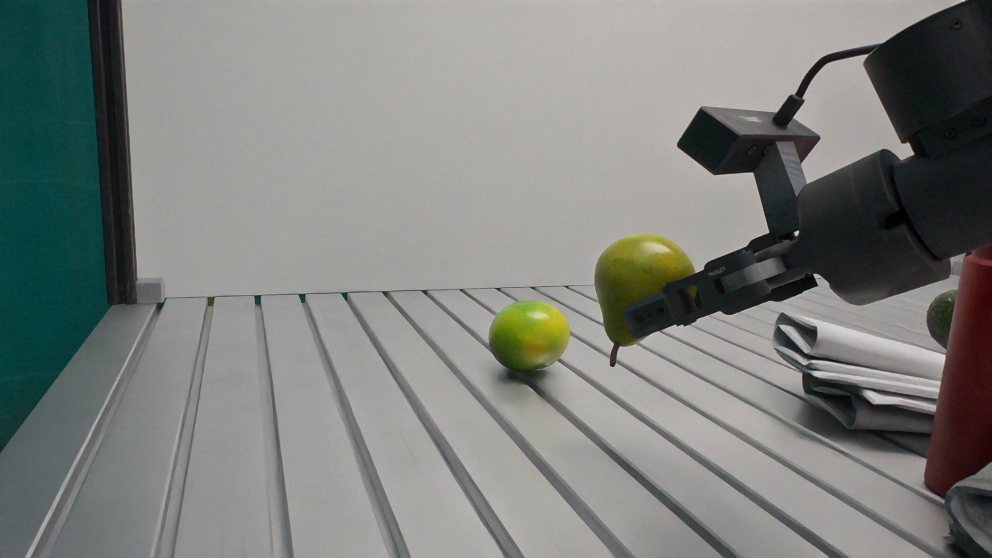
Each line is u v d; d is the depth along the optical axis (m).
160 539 0.366
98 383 0.563
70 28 1.612
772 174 0.388
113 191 0.795
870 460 0.486
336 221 0.912
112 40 0.759
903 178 0.337
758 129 0.373
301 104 0.868
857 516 0.408
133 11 0.786
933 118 0.321
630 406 0.569
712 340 0.781
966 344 0.418
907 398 0.519
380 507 0.415
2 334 1.668
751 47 1.082
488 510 0.400
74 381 0.565
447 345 0.713
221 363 0.625
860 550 0.373
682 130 1.069
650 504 0.410
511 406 0.554
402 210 0.940
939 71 0.316
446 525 0.377
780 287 0.387
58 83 1.617
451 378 0.614
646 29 1.013
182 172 0.837
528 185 0.998
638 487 0.430
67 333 1.723
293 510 0.386
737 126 0.357
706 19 1.044
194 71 0.820
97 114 0.768
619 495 0.419
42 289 1.681
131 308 0.802
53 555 0.336
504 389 0.592
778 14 1.087
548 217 1.019
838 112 1.168
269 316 0.795
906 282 0.344
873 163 0.345
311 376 0.602
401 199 0.937
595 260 1.061
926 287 1.184
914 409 0.499
